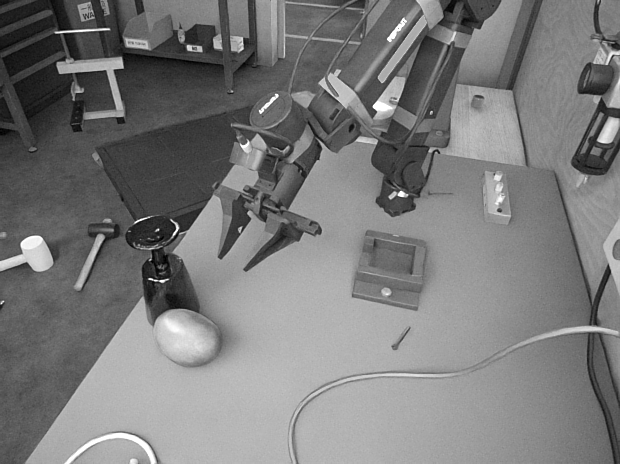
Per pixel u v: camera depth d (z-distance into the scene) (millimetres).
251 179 908
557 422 539
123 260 1931
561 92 1039
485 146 1242
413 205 836
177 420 532
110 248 1986
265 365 590
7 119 2497
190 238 772
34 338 1627
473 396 562
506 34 3018
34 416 1410
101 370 580
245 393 559
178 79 3366
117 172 2247
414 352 609
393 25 593
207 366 587
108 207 2202
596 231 732
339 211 836
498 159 1192
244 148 529
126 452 504
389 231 796
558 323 650
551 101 1101
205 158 2349
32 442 1350
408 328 633
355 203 855
